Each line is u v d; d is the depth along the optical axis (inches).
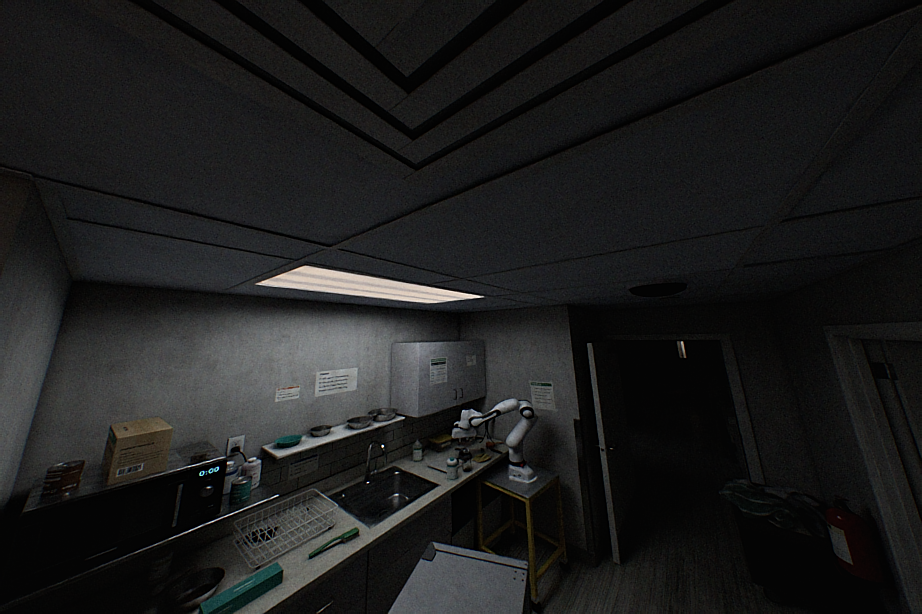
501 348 109.20
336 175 18.34
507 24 8.94
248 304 64.73
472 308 108.27
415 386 84.46
